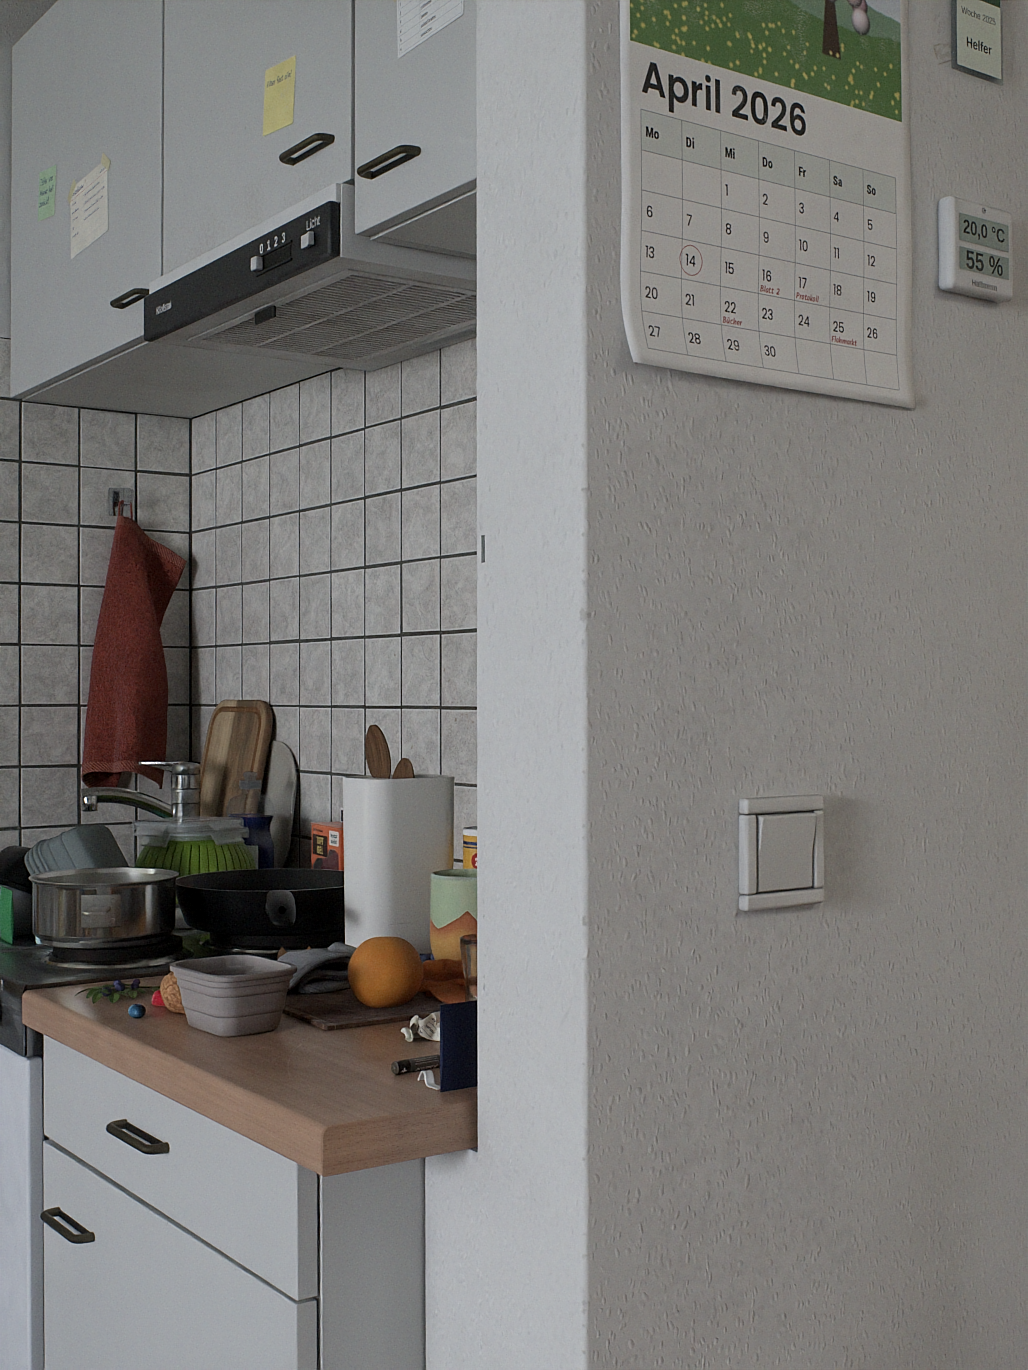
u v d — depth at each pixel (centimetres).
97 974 169.6
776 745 117.9
